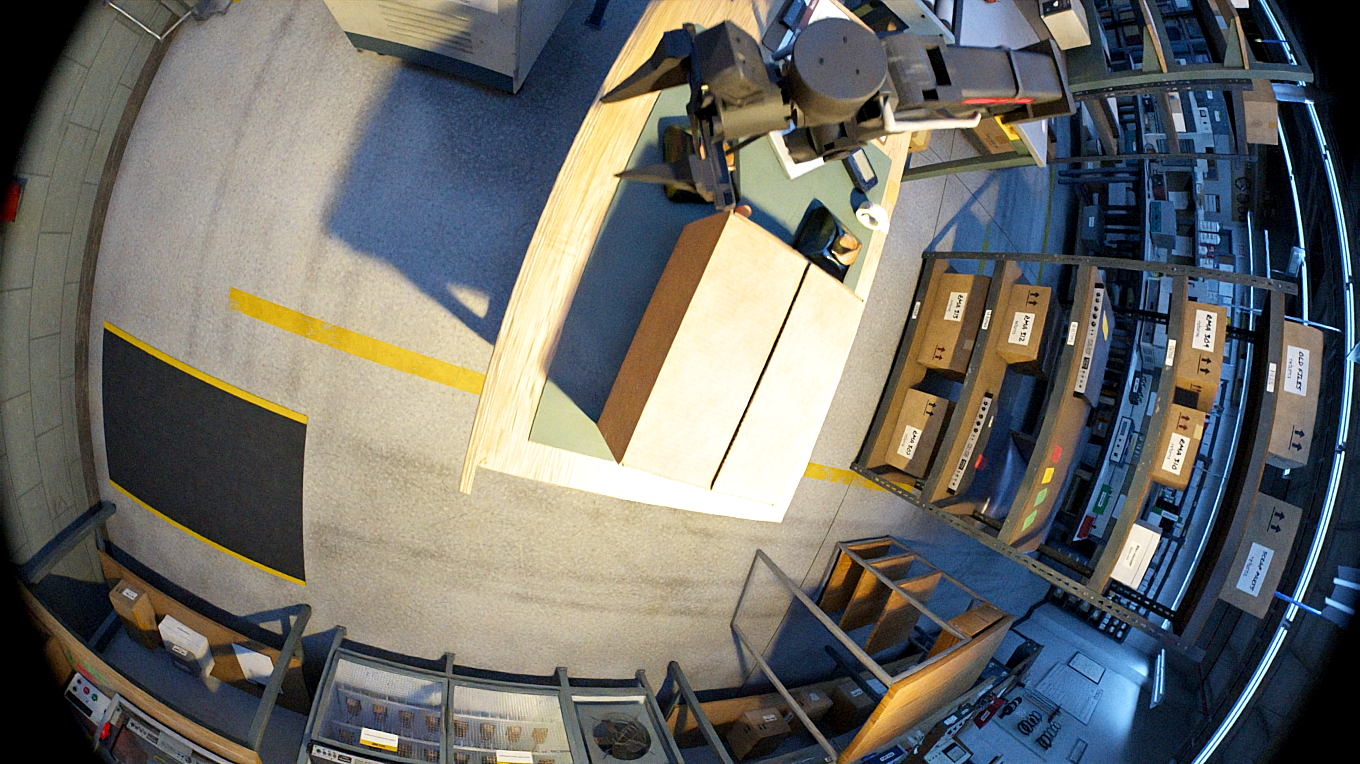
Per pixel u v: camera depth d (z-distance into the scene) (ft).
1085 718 7.026
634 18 3.975
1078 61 3.127
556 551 4.999
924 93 0.850
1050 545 13.234
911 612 6.075
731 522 5.948
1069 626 13.872
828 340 1.750
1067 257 3.993
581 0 3.684
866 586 6.399
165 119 1.702
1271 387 1.313
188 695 1.746
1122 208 7.722
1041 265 8.504
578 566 5.159
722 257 1.499
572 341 1.837
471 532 4.521
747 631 6.673
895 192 2.396
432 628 4.492
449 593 4.523
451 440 4.256
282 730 2.660
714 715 6.006
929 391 6.680
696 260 1.600
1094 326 3.730
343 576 3.895
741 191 1.993
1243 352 9.249
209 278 2.644
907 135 2.362
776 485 1.808
